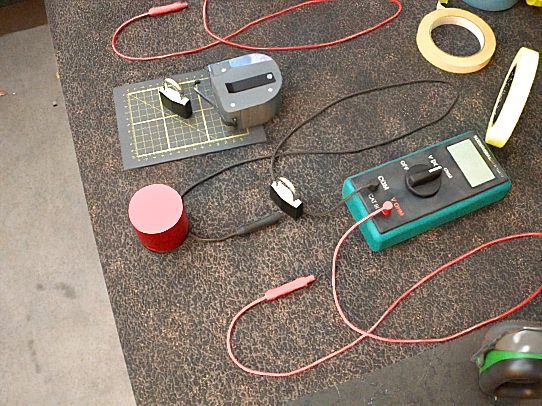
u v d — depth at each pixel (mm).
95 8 868
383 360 633
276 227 705
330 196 724
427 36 823
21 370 1511
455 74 812
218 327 650
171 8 855
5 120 1873
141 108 779
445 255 689
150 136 759
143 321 652
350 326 647
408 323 652
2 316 1578
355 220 699
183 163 745
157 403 612
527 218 711
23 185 1764
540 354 524
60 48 832
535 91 800
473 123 774
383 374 625
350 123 773
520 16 865
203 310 659
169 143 754
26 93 1923
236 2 872
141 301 663
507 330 548
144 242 672
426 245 695
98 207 716
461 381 621
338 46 833
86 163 745
